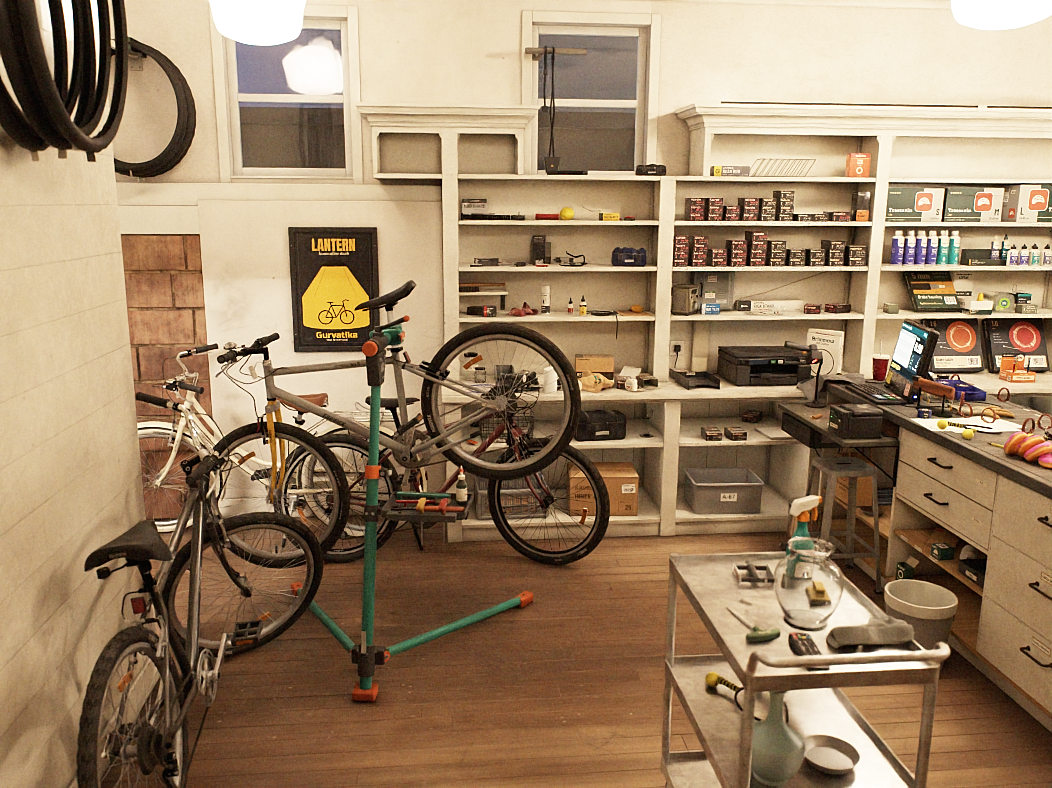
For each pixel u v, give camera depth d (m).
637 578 4.293
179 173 4.737
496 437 4.389
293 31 3.796
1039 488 3.004
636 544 4.720
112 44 4.234
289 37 3.834
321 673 3.413
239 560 4.482
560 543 4.728
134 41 4.374
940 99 5.050
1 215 2.223
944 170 5.128
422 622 3.831
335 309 4.875
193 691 2.727
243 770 2.829
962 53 5.007
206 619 3.848
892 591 3.574
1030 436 3.340
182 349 4.854
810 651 1.986
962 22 3.454
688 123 4.917
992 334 5.260
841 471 4.031
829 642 2.060
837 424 4.002
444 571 4.361
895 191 4.869
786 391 4.712
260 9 3.650
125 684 2.360
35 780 2.364
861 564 4.418
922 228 5.189
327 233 4.784
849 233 5.152
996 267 5.000
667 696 2.586
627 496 4.832
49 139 2.198
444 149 4.569
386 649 3.311
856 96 5.000
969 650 3.524
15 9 1.948
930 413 3.857
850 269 4.920
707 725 2.283
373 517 3.259
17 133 2.161
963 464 3.479
